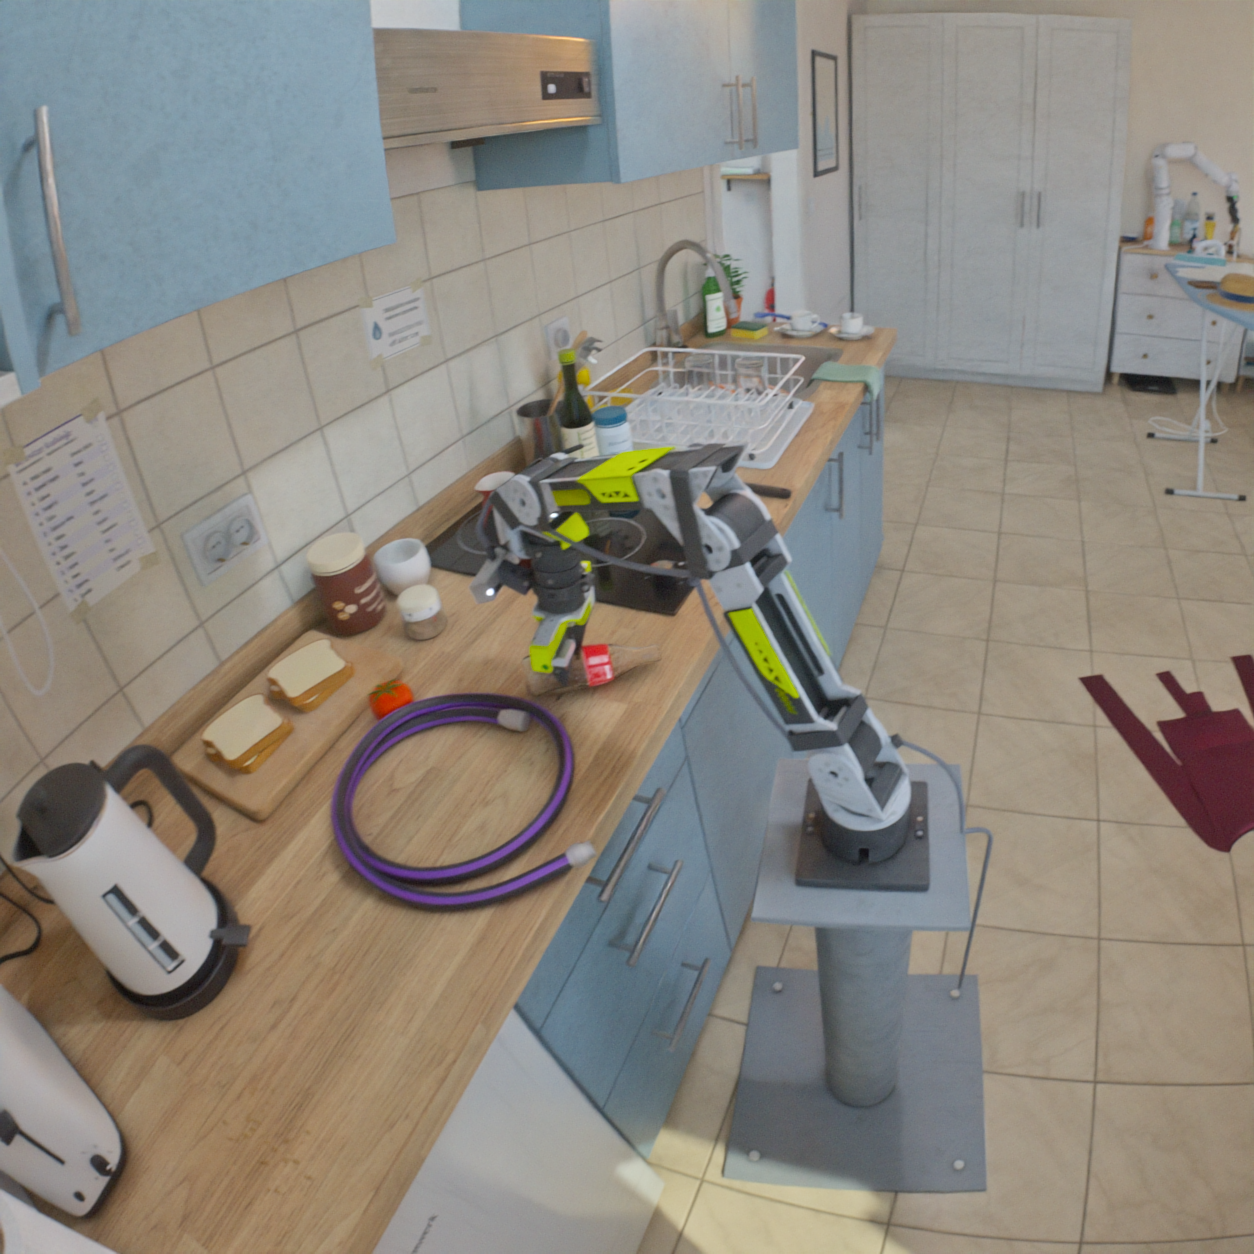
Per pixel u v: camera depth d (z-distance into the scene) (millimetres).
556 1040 665
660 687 892
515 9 1103
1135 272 4059
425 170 1127
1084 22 3437
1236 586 2516
